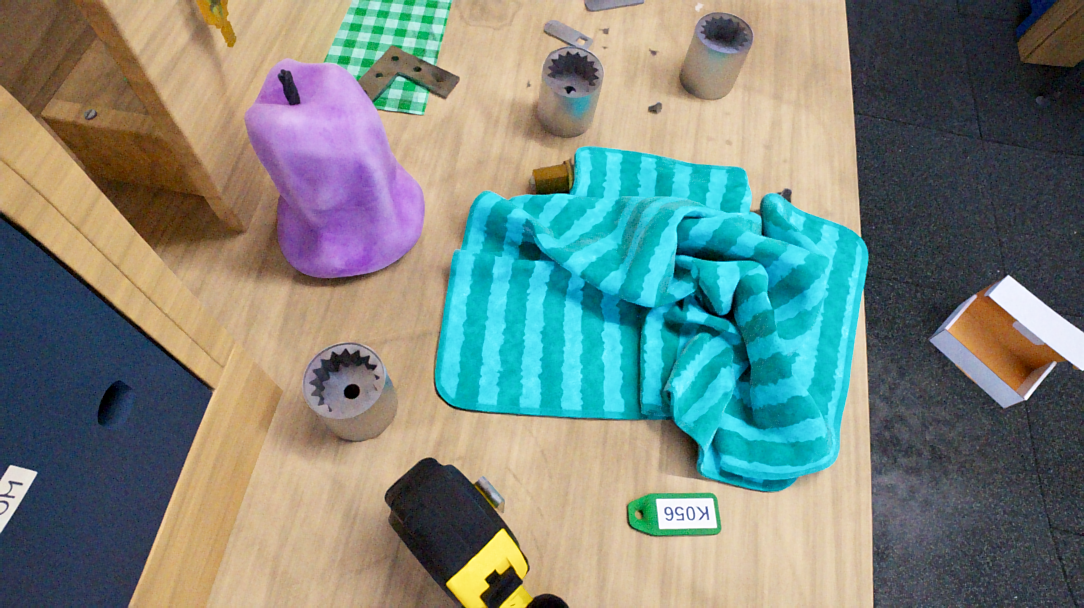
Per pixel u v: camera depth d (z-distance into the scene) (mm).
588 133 465
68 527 206
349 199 352
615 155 452
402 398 370
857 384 389
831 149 470
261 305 392
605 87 485
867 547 347
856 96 1727
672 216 370
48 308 181
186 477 277
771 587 335
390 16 504
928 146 1664
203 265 402
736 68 461
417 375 377
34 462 186
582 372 378
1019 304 1254
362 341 385
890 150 1649
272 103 329
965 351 1347
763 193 449
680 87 489
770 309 351
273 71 332
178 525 277
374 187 348
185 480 277
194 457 281
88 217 190
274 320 388
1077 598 1191
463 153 451
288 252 392
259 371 332
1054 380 1384
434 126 460
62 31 453
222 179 373
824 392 382
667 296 376
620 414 370
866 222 1544
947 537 1223
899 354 1393
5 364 170
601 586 332
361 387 346
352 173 335
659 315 391
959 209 1578
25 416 180
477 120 465
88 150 397
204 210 419
